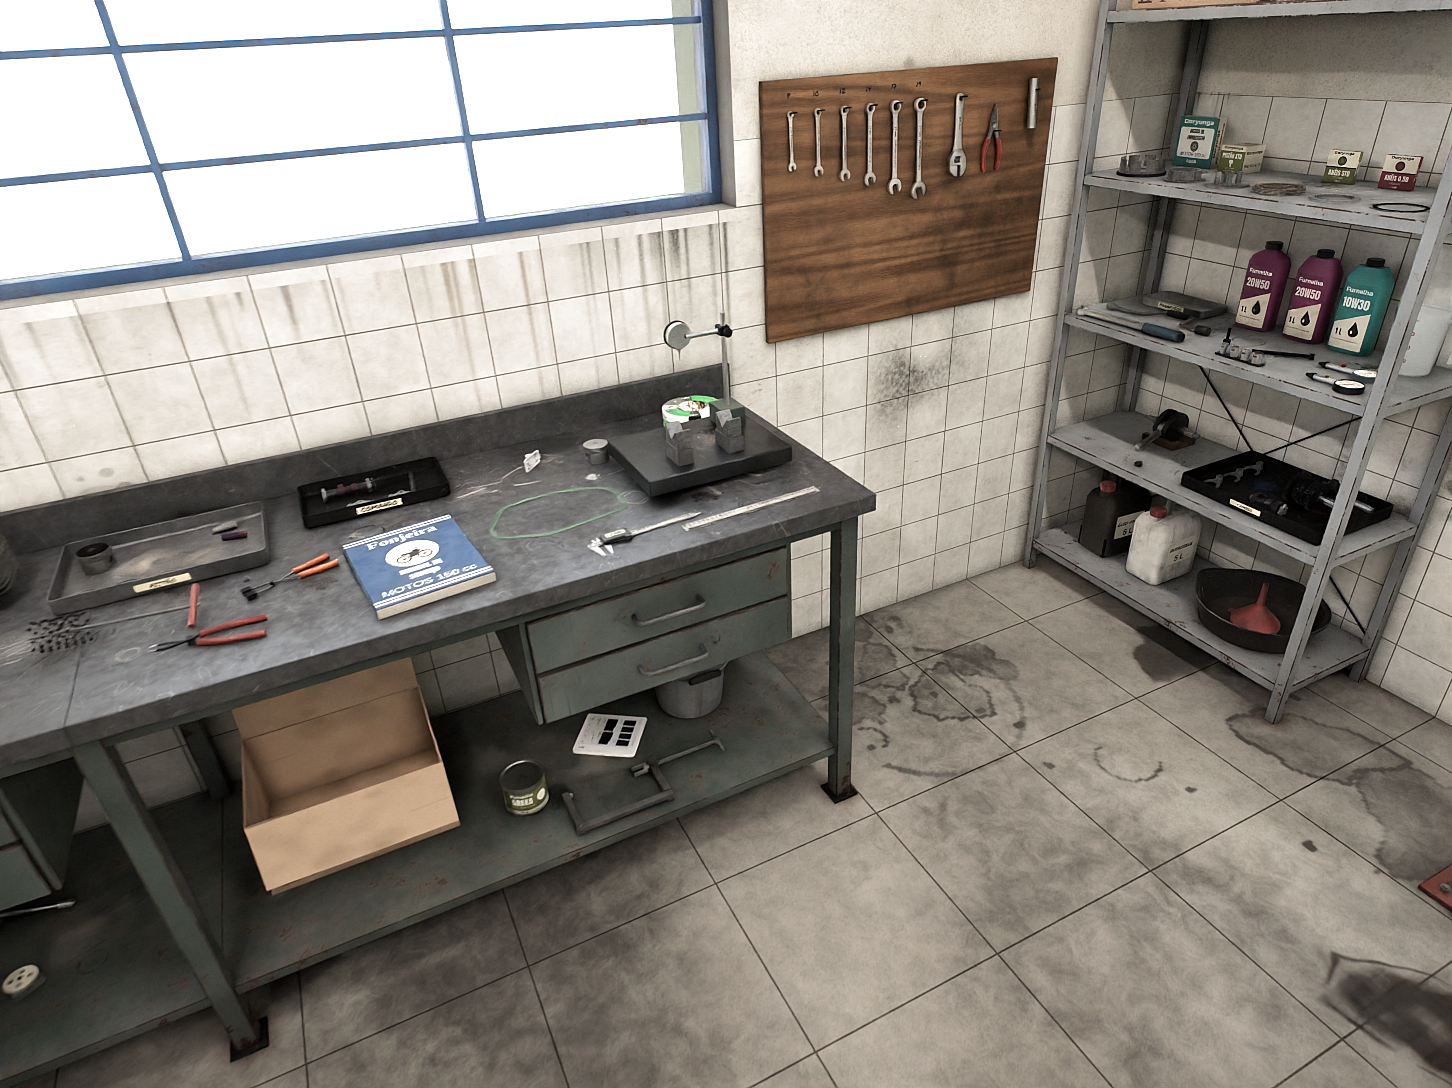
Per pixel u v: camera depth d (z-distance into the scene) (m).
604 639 1.755
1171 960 1.868
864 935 1.954
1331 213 1.981
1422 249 1.839
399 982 1.911
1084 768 2.351
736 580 1.840
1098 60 2.406
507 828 2.046
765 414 2.486
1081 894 2.017
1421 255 1.844
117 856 2.031
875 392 2.625
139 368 1.775
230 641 1.490
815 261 2.327
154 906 1.906
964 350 2.707
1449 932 1.892
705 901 2.050
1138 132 2.641
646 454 1.961
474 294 1.999
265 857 1.841
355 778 2.205
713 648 1.893
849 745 2.230
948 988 1.838
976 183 2.444
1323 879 2.021
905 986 1.846
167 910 1.581
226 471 1.909
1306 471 2.421
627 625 1.765
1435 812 2.169
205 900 1.913
